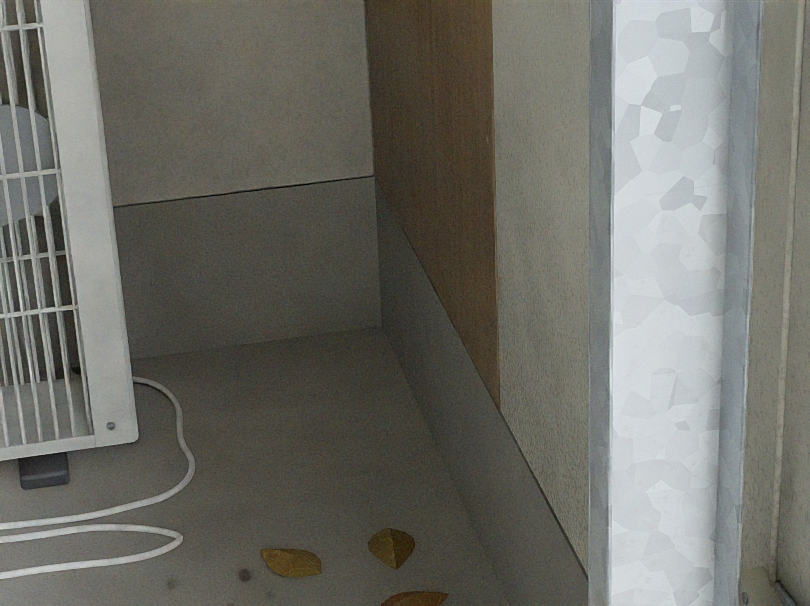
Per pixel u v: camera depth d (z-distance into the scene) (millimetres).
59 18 1493
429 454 1657
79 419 1679
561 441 1248
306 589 1490
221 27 1710
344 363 1804
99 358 1620
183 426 1714
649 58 703
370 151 1789
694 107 715
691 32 702
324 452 1666
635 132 715
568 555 1264
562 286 1196
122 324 1617
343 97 1761
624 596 803
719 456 782
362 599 1476
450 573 1502
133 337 1818
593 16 688
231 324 1833
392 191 1721
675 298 748
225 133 1752
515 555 1419
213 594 1489
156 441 1693
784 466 863
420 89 1542
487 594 1475
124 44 1699
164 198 1767
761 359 874
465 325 1490
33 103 1630
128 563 1531
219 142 1755
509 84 1260
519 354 1331
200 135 1748
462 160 1425
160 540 1557
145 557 1532
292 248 1813
